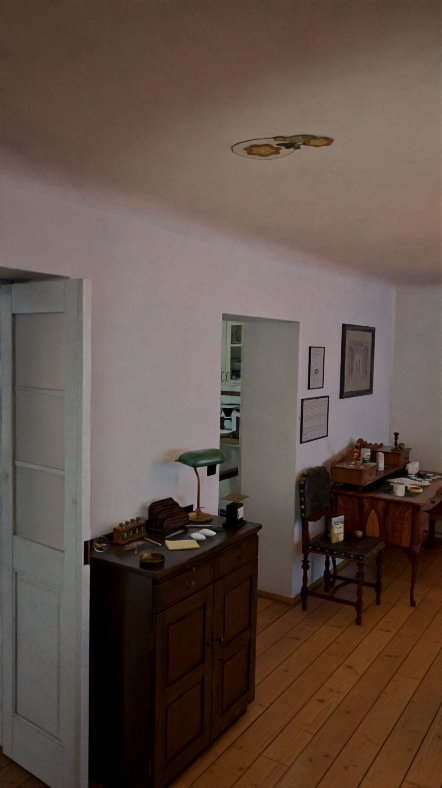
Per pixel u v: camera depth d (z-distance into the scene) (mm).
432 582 4897
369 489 4725
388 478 5153
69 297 2325
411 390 5958
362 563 4052
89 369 2323
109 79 1515
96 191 2510
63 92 1598
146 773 2418
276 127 1814
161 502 2960
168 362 3038
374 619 4196
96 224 2572
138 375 2853
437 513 5148
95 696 2549
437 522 5888
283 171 2255
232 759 2737
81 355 2298
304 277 4291
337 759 2752
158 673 2384
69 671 2424
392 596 4598
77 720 2407
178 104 1660
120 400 2758
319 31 1269
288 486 4383
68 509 2384
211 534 2772
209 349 3340
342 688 3330
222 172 2285
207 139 1933
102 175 2361
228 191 2556
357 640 3886
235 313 3548
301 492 4258
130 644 2431
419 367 5906
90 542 2595
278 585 4466
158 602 2359
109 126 1838
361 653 3720
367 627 4072
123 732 2474
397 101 1609
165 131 1871
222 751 2790
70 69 1464
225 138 1919
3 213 2186
